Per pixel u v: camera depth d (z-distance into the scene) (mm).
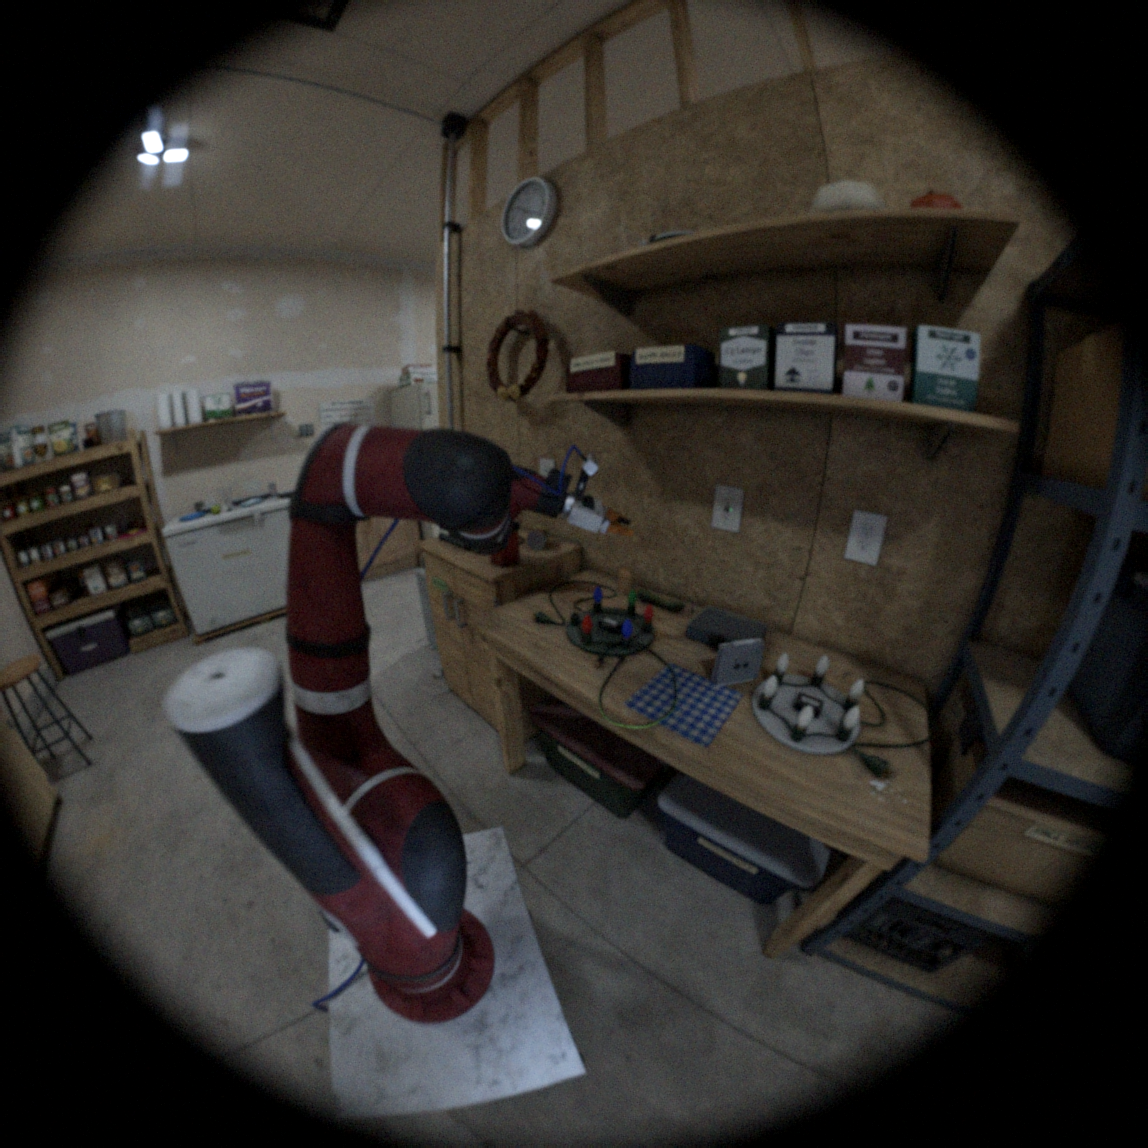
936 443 548
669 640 1002
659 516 1219
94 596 1553
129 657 1754
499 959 398
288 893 781
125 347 1539
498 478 372
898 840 377
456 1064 237
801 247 587
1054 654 268
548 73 926
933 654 699
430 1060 237
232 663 185
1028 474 422
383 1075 203
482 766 1424
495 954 405
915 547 698
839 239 511
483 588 1282
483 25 643
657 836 1109
